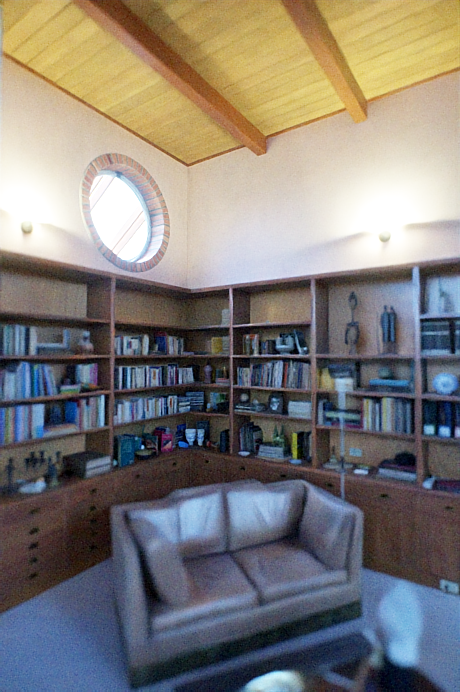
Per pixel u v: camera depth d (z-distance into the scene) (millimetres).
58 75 3597
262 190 4619
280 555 2923
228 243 4875
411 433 3310
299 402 3894
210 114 3853
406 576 3219
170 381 4415
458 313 3116
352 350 3694
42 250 3580
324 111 4128
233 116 4028
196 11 2926
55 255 3685
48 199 3638
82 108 3958
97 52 3324
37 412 3133
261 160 4638
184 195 5232
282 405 4118
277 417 3992
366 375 3877
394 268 3381
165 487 4191
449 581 3046
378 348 3581
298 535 3214
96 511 3473
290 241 4395
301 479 3763
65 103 3802
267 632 2481
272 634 2494
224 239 4911
